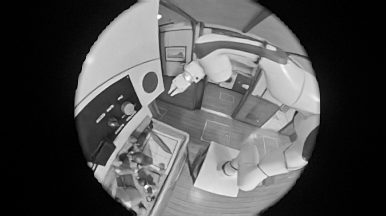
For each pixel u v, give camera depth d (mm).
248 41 104
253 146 309
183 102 2094
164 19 580
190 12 444
